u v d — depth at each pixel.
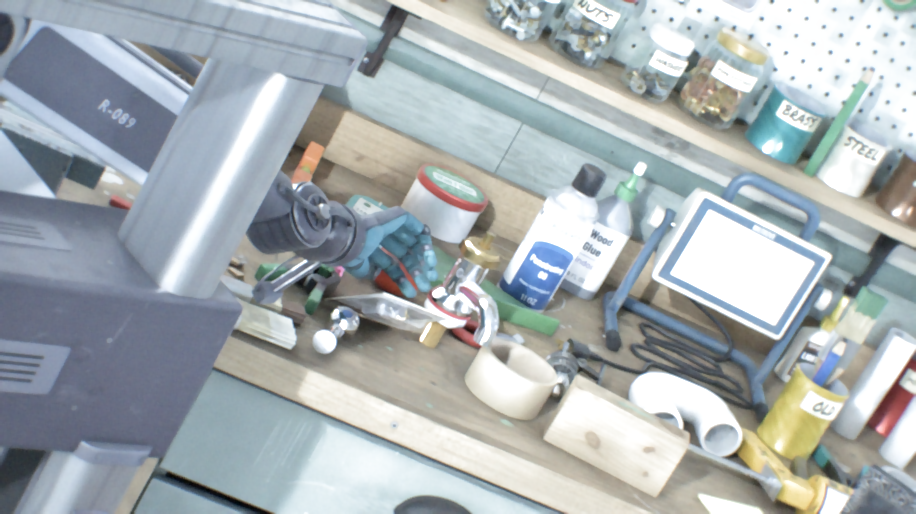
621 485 2.667
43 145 2.373
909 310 3.302
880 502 2.720
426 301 2.735
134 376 2.113
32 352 2.028
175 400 2.159
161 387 2.140
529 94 3.126
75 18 1.856
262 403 2.601
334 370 2.562
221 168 2.051
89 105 2.209
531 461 2.605
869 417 3.155
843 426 3.152
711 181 3.197
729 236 3.027
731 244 3.031
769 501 2.836
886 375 3.123
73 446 2.122
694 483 2.773
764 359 3.270
